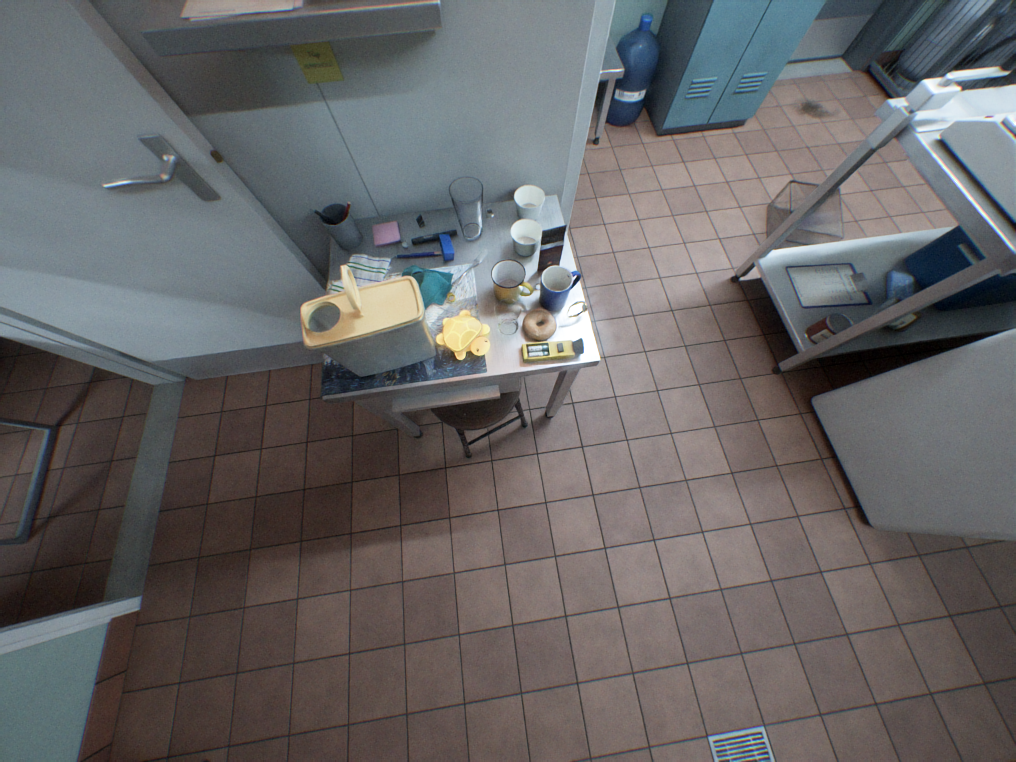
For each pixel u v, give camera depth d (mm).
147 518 1422
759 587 1308
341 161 878
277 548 1376
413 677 1222
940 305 1483
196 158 704
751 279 1806
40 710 1012
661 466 1472
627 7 1909
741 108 2088
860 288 1533
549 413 1447
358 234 969
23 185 704
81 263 906
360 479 1467
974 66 2248
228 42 465
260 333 1339
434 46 689
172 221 830
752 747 1145
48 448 1518
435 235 981
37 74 550
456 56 709
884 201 1986
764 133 2201
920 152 966
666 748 1146
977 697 1184
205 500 1445
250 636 1272
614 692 1201
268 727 1178
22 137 626
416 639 1262
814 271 1576
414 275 919
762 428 1525
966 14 1936
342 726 1178
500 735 1163
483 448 1508
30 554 1379
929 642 1241
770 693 1194
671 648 1244
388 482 1462
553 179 1022
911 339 1452
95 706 1134
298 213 1003
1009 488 954
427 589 1319
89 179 712
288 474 1478
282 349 1478
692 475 1457
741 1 1603
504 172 977
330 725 1178
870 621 1265
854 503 1410
